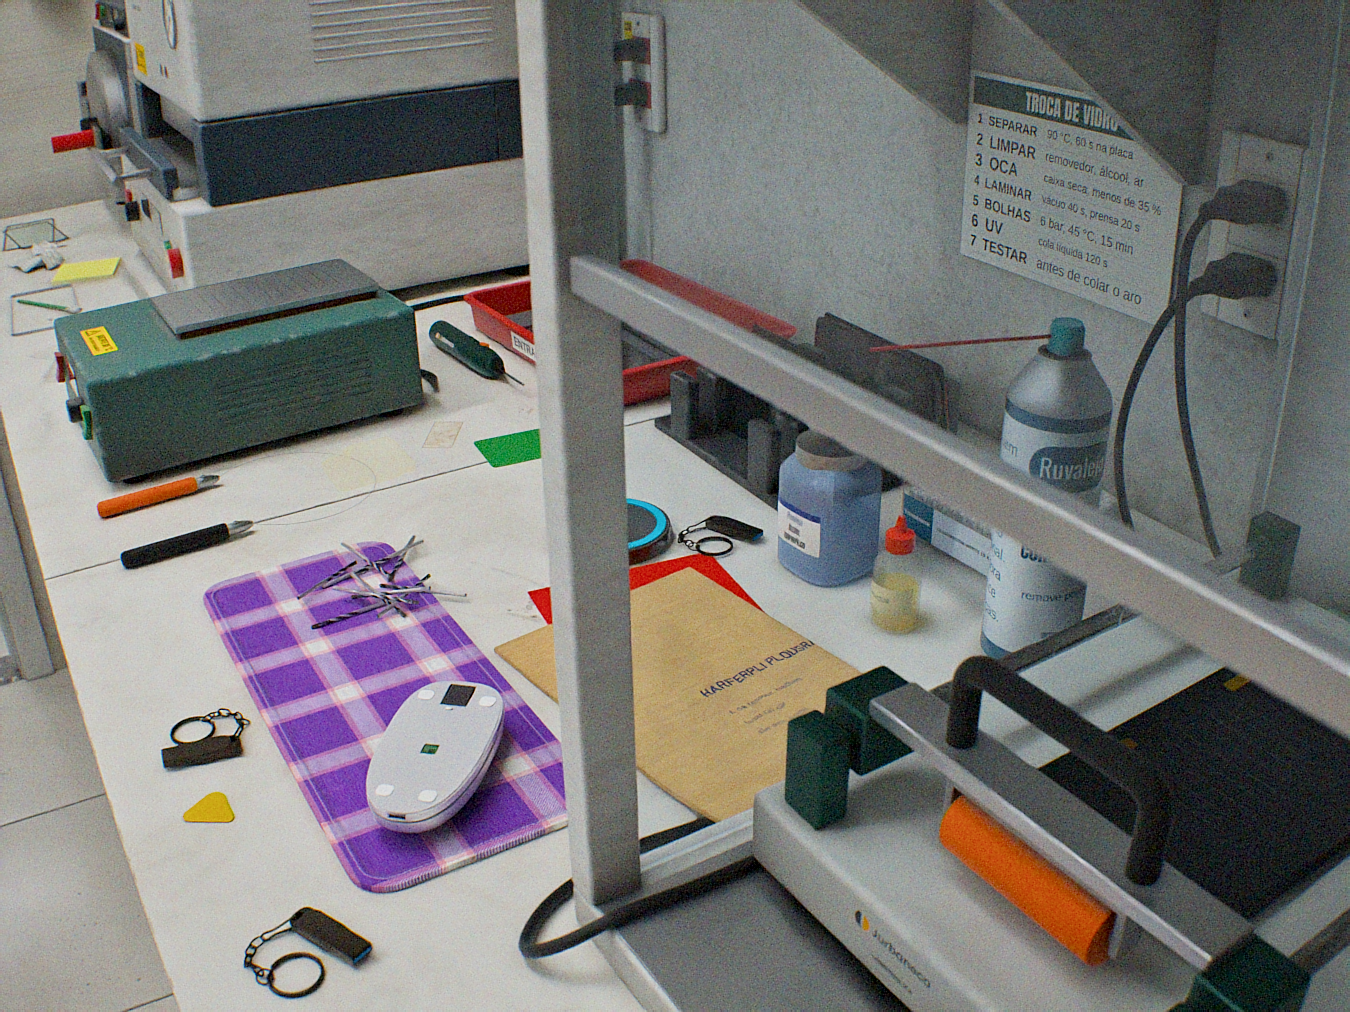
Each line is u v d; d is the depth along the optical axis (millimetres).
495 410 1083
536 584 827
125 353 964
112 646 762
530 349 1159
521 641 761
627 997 522
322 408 1026
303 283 1070
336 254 1290
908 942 460
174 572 844
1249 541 661
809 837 509
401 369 1053
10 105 1773
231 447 993
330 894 576
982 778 454
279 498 941
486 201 1355
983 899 474
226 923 557
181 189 1230
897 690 504
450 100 1290
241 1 1142
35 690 2088
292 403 1008
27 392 1148
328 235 1278
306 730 682
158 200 1299
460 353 1169
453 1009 516
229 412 981
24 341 1279
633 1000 521
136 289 1427
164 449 962
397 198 1301
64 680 2116
